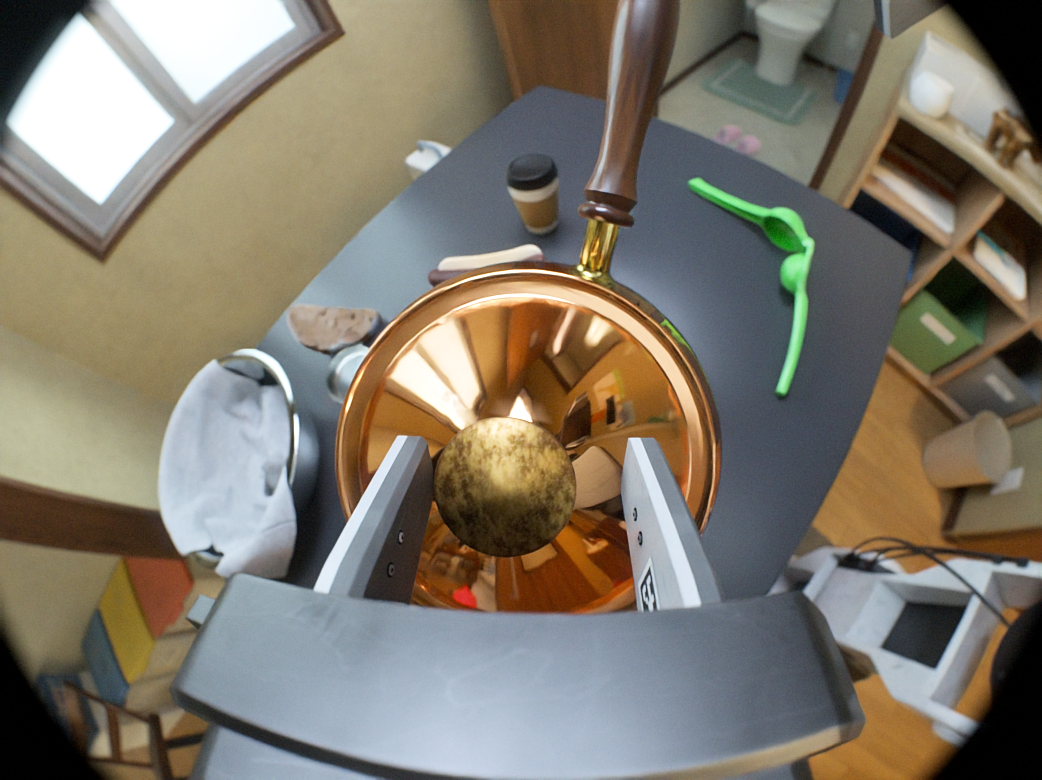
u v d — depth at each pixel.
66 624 0.707
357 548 0.070
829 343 0.391
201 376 0.450
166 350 0.766
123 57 0.367
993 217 0.578
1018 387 0.595
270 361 0.430
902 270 0.396
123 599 0.784
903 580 0.285
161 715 0.926
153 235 0.600
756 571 0.329
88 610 0.791
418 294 0.530
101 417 0.556
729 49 1.868
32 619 0.569
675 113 1.669
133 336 0.671
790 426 0.371
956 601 0.211
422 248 0.561
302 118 0.714
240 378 0.471
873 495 0.927
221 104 0.589
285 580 0.421
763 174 0.496
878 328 0.380
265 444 0.486
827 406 0.368
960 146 0.407
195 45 0.460
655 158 0.542
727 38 1.817
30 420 0.362
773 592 0.631
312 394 0.509
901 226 0.901
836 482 0.976
